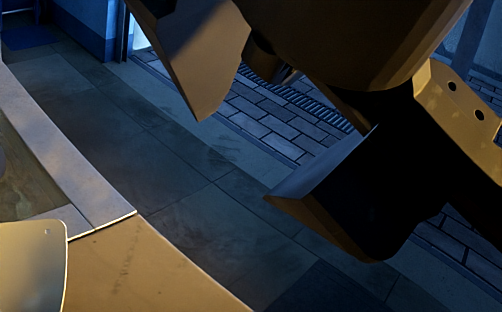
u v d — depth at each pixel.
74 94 2.019
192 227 1.297
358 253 0.077
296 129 1.891
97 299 0.192
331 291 0.995
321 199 0.085
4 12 2.570
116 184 1.476
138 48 2.473
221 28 0.142
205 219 1.337
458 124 0.077
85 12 2.429
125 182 1.492
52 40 2.514
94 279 0.207
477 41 2.262
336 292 0.990
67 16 2.614
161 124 1.869
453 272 1.047
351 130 1.875
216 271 1.108
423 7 0.060
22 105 0.371
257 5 0.084
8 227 0.199
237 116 1.971
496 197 0.072
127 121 1.863
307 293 0.996
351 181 0.088
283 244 1.217
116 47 2.351
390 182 0.085
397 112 0.089
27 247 0.193
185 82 0.148
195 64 0.145
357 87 0.079
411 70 0.077
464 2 0.061
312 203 0.087
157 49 0.139
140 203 1.394
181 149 1.710
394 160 0.084
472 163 0.071
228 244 1.224
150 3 0.121
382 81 0.077
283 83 0.102
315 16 0.072
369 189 0.086
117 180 1.497
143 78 2.232
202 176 1.559
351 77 0.077
